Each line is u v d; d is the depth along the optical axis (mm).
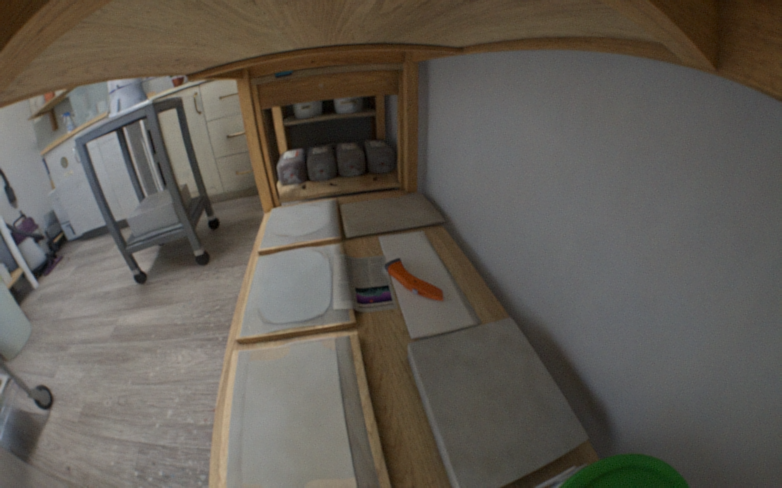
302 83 881
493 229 676
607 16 127
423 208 972
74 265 1093
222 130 1381
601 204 337
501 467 283
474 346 458
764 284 100
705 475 115
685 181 193
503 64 474
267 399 397
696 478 127
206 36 195
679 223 212
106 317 772
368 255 775
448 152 857
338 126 1929
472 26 284
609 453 309
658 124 209
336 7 201
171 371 633
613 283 333
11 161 663
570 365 437
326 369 453
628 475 146
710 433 135
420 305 611
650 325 265
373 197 1102
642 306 279
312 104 1532
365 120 1950
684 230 206
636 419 269
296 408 388
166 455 422
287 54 435
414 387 449
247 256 1129
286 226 877
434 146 964
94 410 443
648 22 84
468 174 755
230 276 1015
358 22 275
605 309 351
